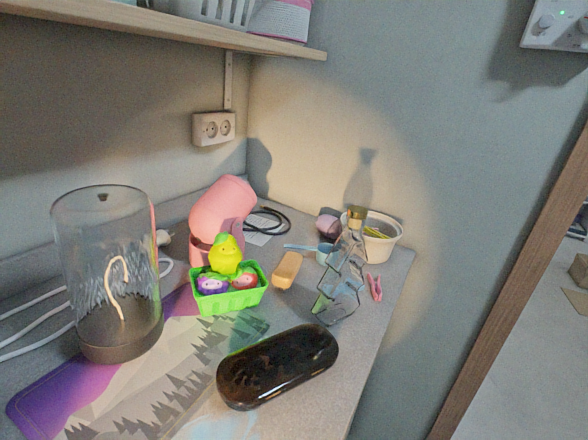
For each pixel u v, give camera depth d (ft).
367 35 2.139
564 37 1.623
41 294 1.586
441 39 1.943
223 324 1.544
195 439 1.074
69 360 1.277
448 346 2.588
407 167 2.290
